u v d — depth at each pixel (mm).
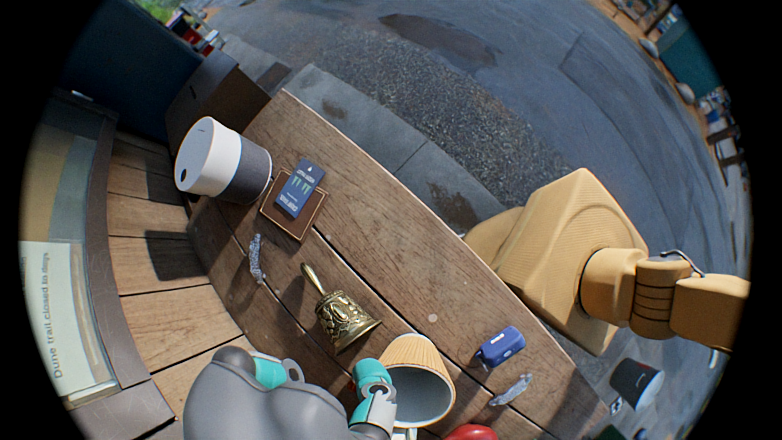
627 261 203
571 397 225
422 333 288
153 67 234
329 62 1404
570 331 312
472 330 277
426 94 1257
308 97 1393
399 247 302
